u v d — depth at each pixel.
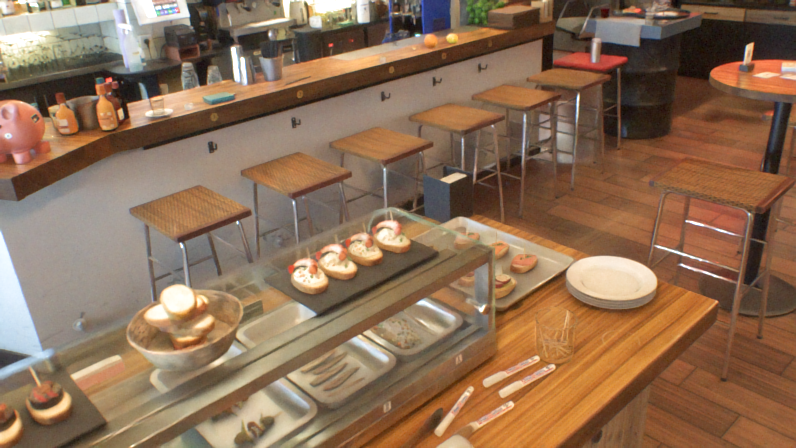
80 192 2.860
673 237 3.797
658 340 1.391
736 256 3.565
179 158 3.125
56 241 2.849
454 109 3.896
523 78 4.720
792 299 3.136
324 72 3.578
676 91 6.458
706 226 2.871
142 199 3.058
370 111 3.841
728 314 3.093
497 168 3.875
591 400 1.240
